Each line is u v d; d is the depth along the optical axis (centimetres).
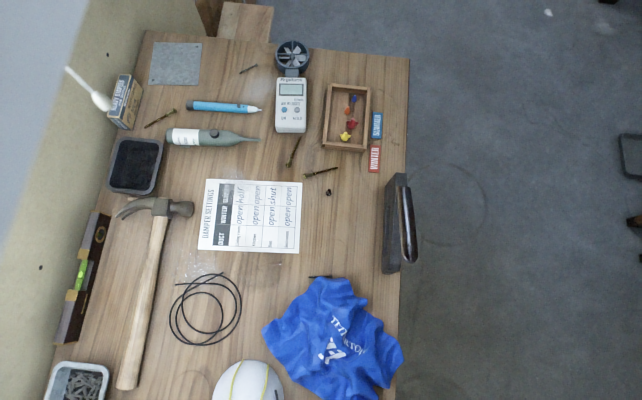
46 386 59.1
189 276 64.4
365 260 65.9
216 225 66.8
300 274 64.9
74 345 60.9
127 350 58.6
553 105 173.4
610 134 170.0
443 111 171.1
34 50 17.3
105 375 57.0
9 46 16.5
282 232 66.8
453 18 185.7
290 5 185.4
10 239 49.8
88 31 60.9
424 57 178.9
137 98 71.9
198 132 68.5
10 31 16.6
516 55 180.6
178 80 74.7
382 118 73.5
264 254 65.7
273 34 180.4
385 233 65.3
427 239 154.4
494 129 169.2
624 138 169.2
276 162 70.6
